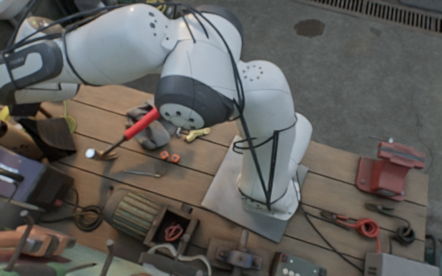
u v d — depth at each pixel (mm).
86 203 972
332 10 2430
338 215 965
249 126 484
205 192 997
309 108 2081
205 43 411
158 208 845
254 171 604
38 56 464
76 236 933
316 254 933
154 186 1000
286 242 944
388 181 953
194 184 1006
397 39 2332
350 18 2401
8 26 1737
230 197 984
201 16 419
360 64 2233
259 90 431
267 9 2410
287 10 2412
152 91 2096
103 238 933
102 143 1052
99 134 1064
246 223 955
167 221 871
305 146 672
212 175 1026
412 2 2440
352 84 2165
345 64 2229
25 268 267
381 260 831
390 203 1001
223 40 406
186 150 1051
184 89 381
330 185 1018
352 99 2118
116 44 407
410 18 2416
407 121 2064
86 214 946
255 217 962
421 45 2316
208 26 427
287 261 835
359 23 2382
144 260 585
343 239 953
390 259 826
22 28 599
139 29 395
